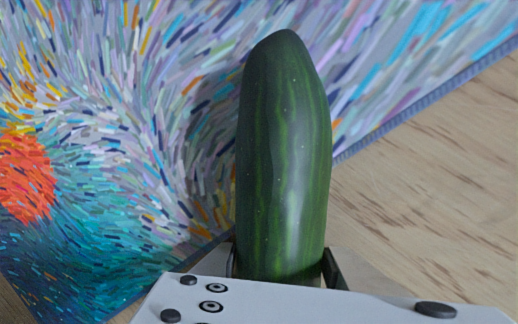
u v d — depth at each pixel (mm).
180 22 178
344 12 147
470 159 142
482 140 140
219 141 182
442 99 141
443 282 156
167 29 182
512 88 134
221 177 187
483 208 144
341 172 161
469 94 138
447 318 80
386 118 148
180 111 189
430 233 153
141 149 208
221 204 191
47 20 220
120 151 216
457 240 150
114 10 195
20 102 251
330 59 152
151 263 229
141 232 226
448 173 146
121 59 200
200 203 197
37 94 241
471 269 151
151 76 193
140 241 228
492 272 149
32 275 307
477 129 140
